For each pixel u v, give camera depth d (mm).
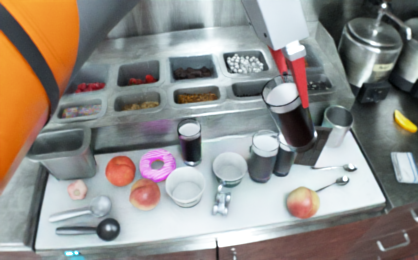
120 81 982
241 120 879
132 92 906
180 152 887
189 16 955
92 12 150
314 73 946
